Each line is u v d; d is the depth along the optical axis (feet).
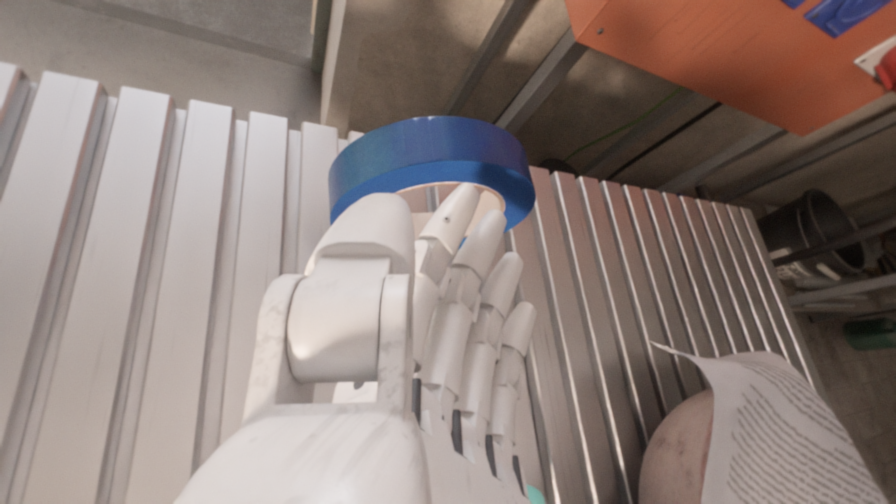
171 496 0.553
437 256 0.392
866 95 1.839
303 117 3.490
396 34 2.332
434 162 0.517
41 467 0.507
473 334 0.445
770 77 1.653
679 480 0.703
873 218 5.827
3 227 0.575
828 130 3.837
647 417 1.013
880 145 4.232
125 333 0.595
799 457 0.861
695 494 0.658
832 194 5.434
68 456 0.522
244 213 0.737
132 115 0.710
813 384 1.440
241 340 0.661
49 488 0.504
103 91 0.715
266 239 0.739
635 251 1.241
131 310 0.609
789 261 1.866
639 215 1.322
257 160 0.786
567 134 3.466
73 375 0.552
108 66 2.896
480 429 0.376
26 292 0.561
